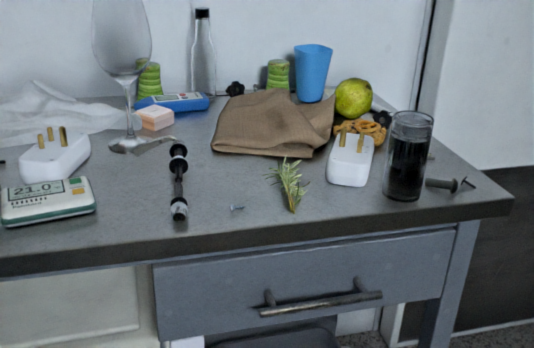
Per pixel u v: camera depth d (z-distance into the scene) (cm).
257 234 61.2
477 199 68.6
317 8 104.4
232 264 66.0
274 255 67.1
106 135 82.6
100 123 85.0
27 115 87.6
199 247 59.9
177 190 64.0
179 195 62.9
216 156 77.3
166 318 67.1
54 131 74.6
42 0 91.1
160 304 65.9
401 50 113.4
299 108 92.6
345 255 70.2
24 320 77.6
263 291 69.3
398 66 114.9
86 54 97.0
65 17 93.2
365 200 67.2
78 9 93.2
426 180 70.8
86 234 58.0
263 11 101.9
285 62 98.0
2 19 90.8
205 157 76.8
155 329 78.6
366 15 107.7
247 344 118.9
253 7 101.0
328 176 70.6
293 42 106.3
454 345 147.2
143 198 65.5
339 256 70.0
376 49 111.7
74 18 93.7
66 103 86.7
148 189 67.6
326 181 71.5
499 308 147.4
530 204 132.0
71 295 82.9
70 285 85.0
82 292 83.6
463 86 111.0
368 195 68.4
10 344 73.4
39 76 96.6
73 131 74.8
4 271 54.9
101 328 76.8
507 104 116.2
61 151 68.8
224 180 70.6
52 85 97.9
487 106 115.0
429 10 110.4
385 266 73.0
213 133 85.0
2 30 91.6
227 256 66.1
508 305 147.8
